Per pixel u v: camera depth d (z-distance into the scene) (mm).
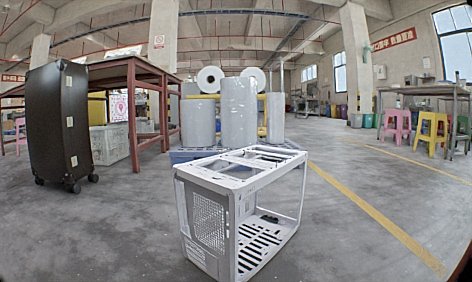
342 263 401
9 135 3116
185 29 5967
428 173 857
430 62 2602
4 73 4164
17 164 1054
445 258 200
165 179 1123
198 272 424
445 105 2229
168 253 493
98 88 2180
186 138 1403
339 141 2249
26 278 182
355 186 905
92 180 991
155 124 3796
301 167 588
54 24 3519
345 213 663
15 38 3461
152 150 1915
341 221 613
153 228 618
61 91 698
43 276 238
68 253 380
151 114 3771
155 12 3479
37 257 293
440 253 239
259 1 4404
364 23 3513
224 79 1326
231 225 329
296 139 2481
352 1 3400
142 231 590
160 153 1790
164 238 566
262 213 708
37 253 309
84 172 882
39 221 473
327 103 8524
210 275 406
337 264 402
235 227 326
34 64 3594
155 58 3621
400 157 1324
